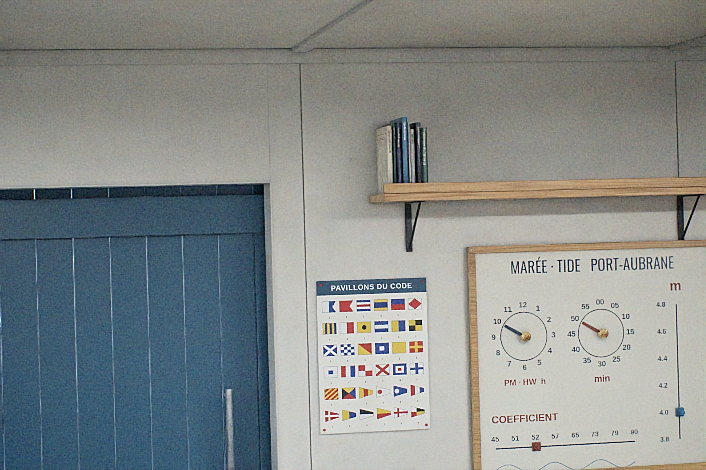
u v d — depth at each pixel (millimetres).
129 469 5346
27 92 5137
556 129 5475
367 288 5339
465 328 5408
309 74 5313
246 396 5423
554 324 5444
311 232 5310
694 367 5539
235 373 5416
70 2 4170
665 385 5519
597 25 4935
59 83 5156
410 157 5219
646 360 5506
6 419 5270
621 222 5517
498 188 5220
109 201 5322
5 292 5273
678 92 5560
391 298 5354
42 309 5295
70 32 4753
